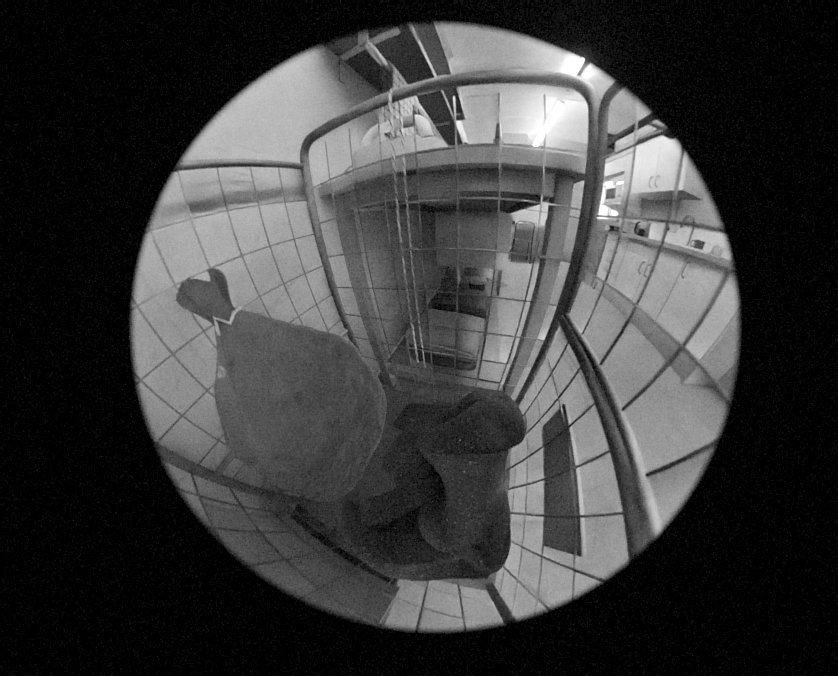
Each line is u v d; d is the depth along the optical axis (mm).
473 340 682
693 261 447
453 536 175
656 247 778
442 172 281
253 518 152
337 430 299
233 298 207
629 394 623
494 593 111
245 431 140
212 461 133
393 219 725
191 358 134
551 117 1113
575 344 215
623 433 90
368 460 408
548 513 148
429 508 233
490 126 1757
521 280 2163
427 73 261
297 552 143
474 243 1111
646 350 864
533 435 589
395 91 131
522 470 480
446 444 353
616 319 1274
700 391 418
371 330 623
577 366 868
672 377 598
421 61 206
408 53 170
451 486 233
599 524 238
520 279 2198
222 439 167
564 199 237
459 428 364
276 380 196
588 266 1961
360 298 546
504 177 256
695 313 467
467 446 325
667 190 566
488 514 232
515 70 82
